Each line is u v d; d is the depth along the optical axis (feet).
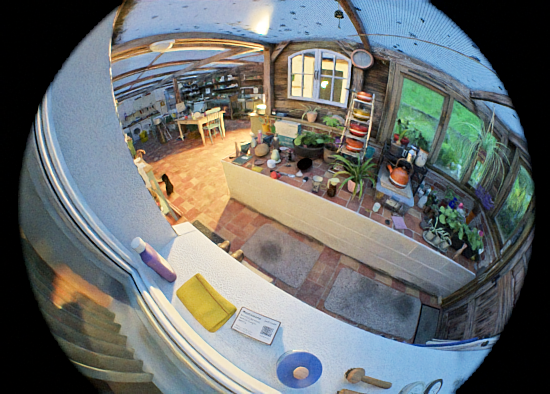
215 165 9.819
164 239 1.401
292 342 0.865
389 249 4.039
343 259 5.229
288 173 5.341
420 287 3.900
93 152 0.536
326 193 4.612
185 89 20.412
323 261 5.220
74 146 0.365
